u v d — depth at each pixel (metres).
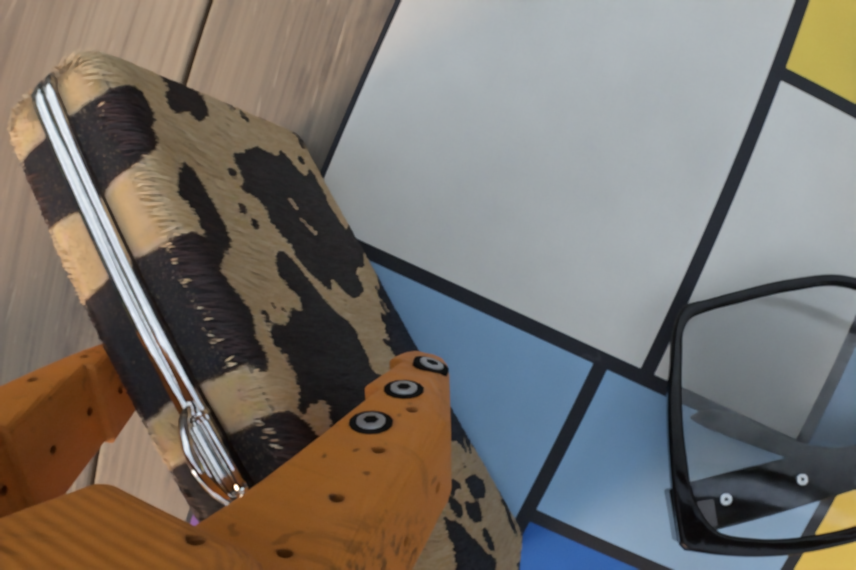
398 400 0.087
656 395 0.165
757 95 0.156
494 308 0.171
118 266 0.089
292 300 0.109
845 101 0.152
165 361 0.089
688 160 0.161
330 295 0.128
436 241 0.173
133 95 0.094
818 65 0.153
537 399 0.170
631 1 0.161
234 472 0.086
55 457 0.089
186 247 0.090
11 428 0.079
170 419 0.091
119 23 0.190
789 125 0.155
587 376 0.168
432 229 0.173
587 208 0.166
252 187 0.119
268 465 0.088
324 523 0.063
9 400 0.085
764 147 0.157
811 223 0.156
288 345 0.100
